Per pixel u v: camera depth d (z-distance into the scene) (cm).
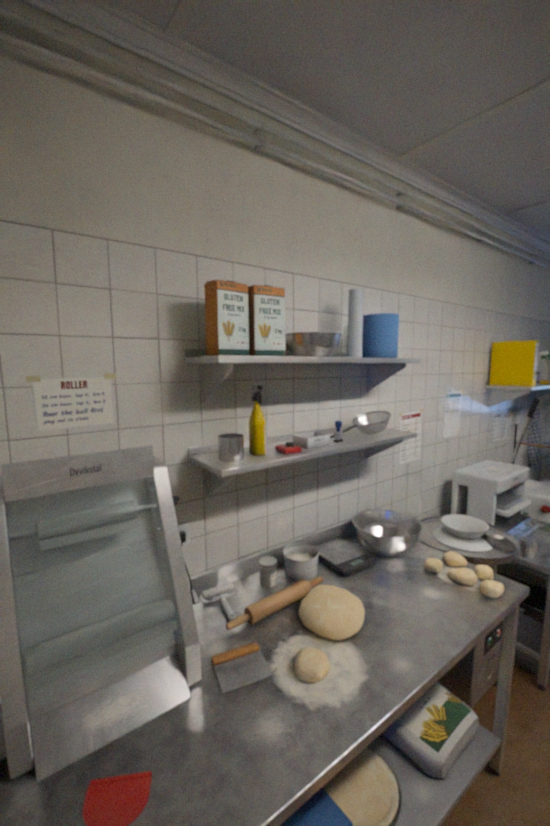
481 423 276.7
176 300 129.5
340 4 105.3
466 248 240.8
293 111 147.2
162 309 126.9
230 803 74.4
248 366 149.8
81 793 76.1
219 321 119.7
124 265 118.2
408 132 164.9
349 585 150.4
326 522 186.3
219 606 137.7
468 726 151.4
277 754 84.2
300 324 163.7
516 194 224.8
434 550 178.4
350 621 119.7
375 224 186.8
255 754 84.2
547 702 194.3
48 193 104.6
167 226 125.5
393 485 217.4
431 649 115.6
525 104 146.3
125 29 109.3
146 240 121.9
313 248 164.3
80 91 106.5
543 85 135.1
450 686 191.1
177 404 133.5
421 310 216.8
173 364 131.2
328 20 110.4
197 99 121.7
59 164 105.4
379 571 160.5
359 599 130.9
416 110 150.4
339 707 96.0
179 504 137.9
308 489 176.6
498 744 154.4
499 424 295.1
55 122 103.7
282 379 160.9
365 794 134.2
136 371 123.8
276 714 94.1
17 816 71.8
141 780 78.0
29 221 102.6
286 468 167.1
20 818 71.5
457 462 260.9
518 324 298.9
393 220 194.7
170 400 131.8
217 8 106.3
